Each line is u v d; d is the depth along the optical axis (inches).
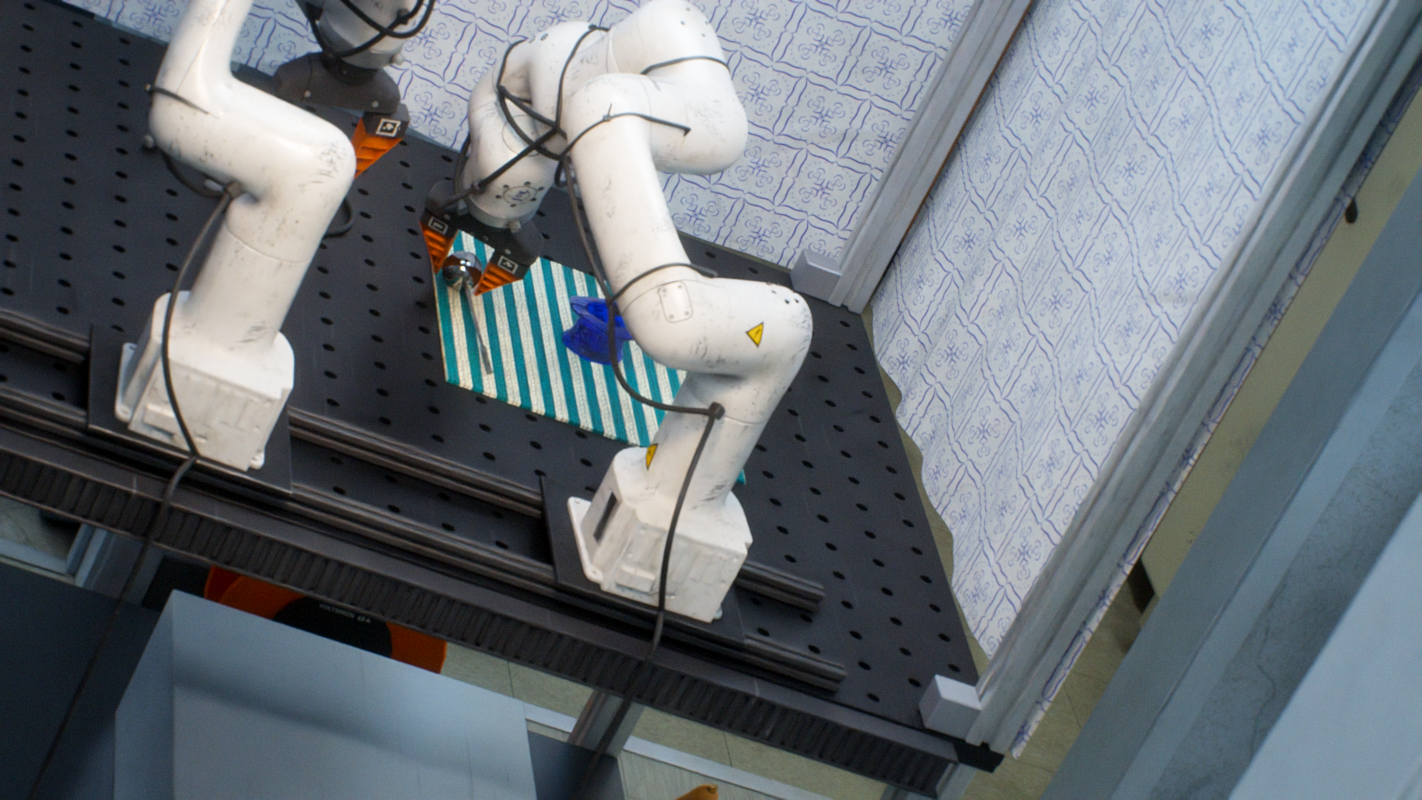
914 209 160.66
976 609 142.20
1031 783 207.82
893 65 159.67
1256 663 191.55
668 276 125.49
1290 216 125.54
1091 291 143.61
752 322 126.79
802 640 135.57
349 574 126.86
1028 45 156.43
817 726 131.94
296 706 151.13
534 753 169.01
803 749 132.35
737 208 161.91
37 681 156.61
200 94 122.27
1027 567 139.87
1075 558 131.17
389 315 142.98
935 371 153.73
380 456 132.57
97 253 136.83
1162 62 142.99
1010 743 134.76
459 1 156.25
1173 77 141.82
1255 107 134.00
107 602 164.03
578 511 133.55
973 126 159.96
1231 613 189.24
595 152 127.77
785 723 131.72
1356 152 124.63
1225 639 189.98
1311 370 188.71
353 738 150.99
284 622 173.47
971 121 160.40
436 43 157.08
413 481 132.83
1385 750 85.32
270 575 126.57
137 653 161.69
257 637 154.20
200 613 153.83
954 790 135.92
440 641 175.23
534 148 136.00
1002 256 151.27
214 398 124.61
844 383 156.13
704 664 131.19
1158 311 136.07
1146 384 135.82
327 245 145.72
